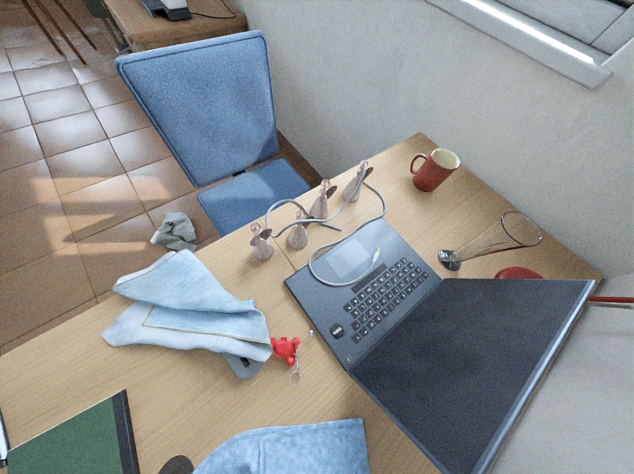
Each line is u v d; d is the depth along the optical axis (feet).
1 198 4.036
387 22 2.103
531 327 0.828
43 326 3.222
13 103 5.101
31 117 4.972
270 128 2.730
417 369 0.954
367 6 2.174
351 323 1.349
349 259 1.540
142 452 1.033
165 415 1.101
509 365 0.749
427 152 2.225
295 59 3.445
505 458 1.181
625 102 1.299
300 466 1.034
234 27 3.877
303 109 3.980
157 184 4.533
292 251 1.576
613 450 0.941
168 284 1.350
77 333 1.216
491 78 1.714
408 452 1.138
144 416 1.091
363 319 1.363
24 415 1.048
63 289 3.470
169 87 1.799
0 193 4.077
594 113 1.408
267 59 2.136
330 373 1.259
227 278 1.439
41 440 0.989
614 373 1.180
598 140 1.452
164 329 1.249
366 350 1.289
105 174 4.506
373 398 0.952
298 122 4.353
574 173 1.620
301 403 1.182
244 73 2.073
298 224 1.267
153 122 1.939
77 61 6.035
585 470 0.946
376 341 1.318
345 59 2.700
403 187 1.973
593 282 0.852
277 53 3.736
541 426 1.195
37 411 1.059
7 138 4.645
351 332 1.325
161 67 1.689
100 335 1.223
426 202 1.922
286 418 1.146
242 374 1.142
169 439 1.063
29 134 4.754
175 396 1.138
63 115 5.102
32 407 1.063
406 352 1.086
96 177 4.451
